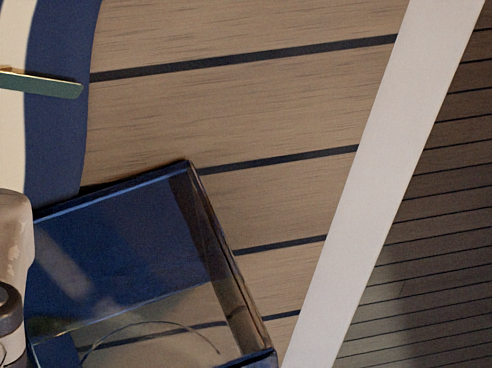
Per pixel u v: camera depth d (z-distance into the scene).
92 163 0.370
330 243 0.457
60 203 0.379
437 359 2.006
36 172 0.364
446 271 1.766
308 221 0.431
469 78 1.401
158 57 0.340
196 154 0.381
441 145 1.497
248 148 0.386
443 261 1.739
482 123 1.483
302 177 0.408
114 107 0.352
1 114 0.339
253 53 0.350
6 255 0.228
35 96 0.337
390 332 1.876
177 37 0.336
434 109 0.406
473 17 0.373
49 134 0.351
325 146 0.397
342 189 0.420
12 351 0.216
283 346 0.503
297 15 0.342
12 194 0.246
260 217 0.420
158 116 0.361
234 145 0.383
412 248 1.684
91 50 0.328
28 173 0.363
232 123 0.373
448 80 0.396
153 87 0.350
